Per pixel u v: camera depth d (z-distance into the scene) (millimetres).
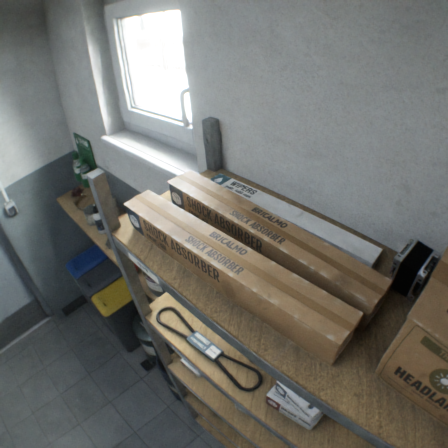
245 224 661
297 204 824
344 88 576
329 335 453
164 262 700
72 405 1934
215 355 892
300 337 503
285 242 613
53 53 1560
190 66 856
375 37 464
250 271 564
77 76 1453
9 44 1363
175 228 667
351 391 445
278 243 612
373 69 507
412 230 621
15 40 1378
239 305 596
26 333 2415
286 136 757
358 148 629
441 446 331
